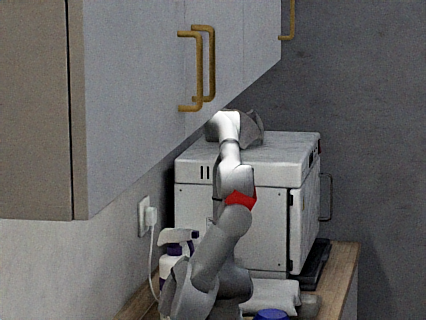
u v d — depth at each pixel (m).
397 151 3.623
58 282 2.289
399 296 3.709
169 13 1.713
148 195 2.912
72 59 1.333
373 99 3.606
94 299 2.524
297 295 2.860
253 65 2.432
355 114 3.626
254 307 2.796
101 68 1.395
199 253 2.441
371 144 3.634
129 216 2.775
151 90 1.627
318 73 3.624
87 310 2.478
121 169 1.494
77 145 1.352
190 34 1.760
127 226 2.761
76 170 1.358
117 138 1.471
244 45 2.322
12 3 1.333
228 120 2.542
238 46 2.259
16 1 1.331
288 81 3.646
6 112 1.359
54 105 1.346
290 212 2.990
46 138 1.356
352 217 3.690
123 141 1.498
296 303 2.860
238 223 2.420
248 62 2.373
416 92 3.577
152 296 2.936
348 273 3.169
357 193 3.672
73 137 1.351
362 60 3.590
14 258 2.054
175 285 2.479
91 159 1.369
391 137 3.618
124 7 1.482
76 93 1.340
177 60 1.772
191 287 2.426
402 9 3.538
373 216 3.676
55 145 1.356
